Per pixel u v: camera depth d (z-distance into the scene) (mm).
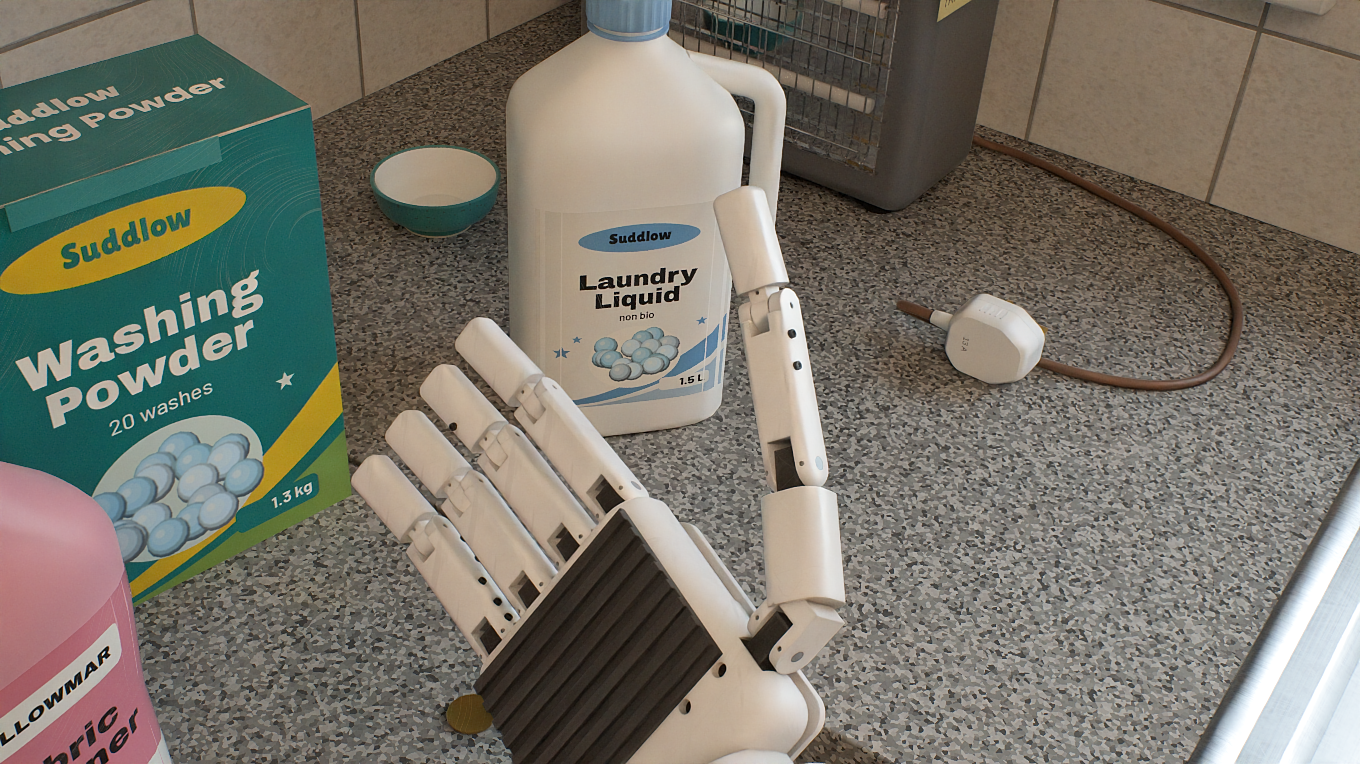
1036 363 922
